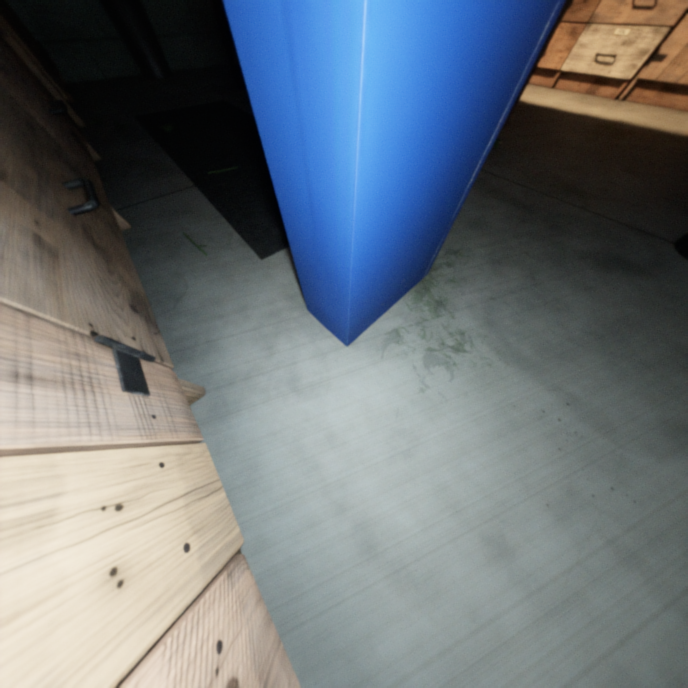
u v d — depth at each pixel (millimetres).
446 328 434
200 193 733
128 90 1547
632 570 251
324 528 271
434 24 111
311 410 348
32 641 73
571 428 333
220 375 381
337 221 185
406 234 263
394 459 311
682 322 441
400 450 317
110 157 900
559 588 243
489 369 386
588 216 653
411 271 393
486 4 126
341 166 144
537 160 876
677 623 229
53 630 78
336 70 108
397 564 254
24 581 79
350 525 272
